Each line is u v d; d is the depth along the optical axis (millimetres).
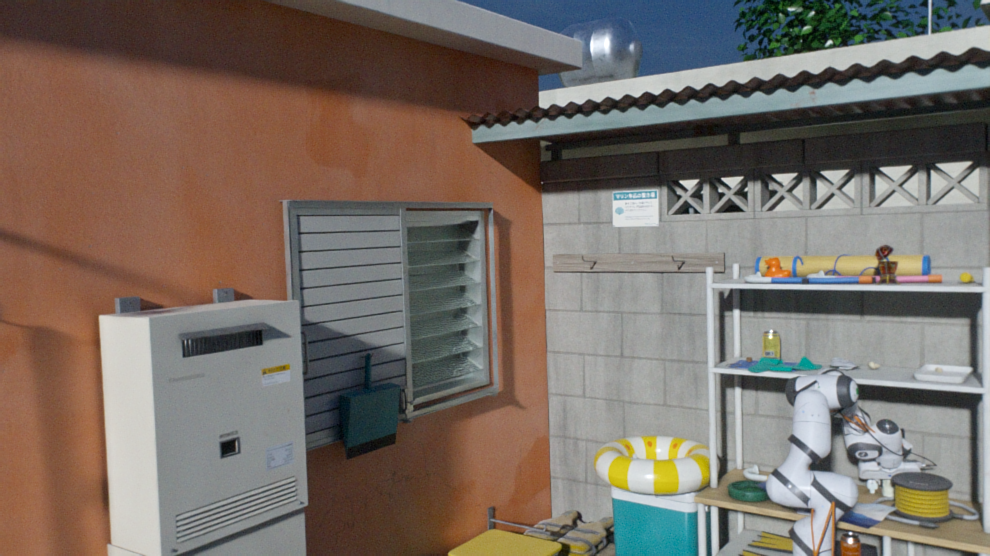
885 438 2870
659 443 3544
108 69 2224
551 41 3705
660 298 3638
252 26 2596
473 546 3392
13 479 2041
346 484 2934
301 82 2755
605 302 3793
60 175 2124
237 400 2271
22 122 2051
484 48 3413
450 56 3385
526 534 3618
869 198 3138
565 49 3803
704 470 3218
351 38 2937
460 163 3443
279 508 2391
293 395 2428
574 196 3849
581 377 3891
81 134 2167
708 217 3493
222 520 2234
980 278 2944
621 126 3107
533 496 3910
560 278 3921
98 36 2202
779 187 3331
